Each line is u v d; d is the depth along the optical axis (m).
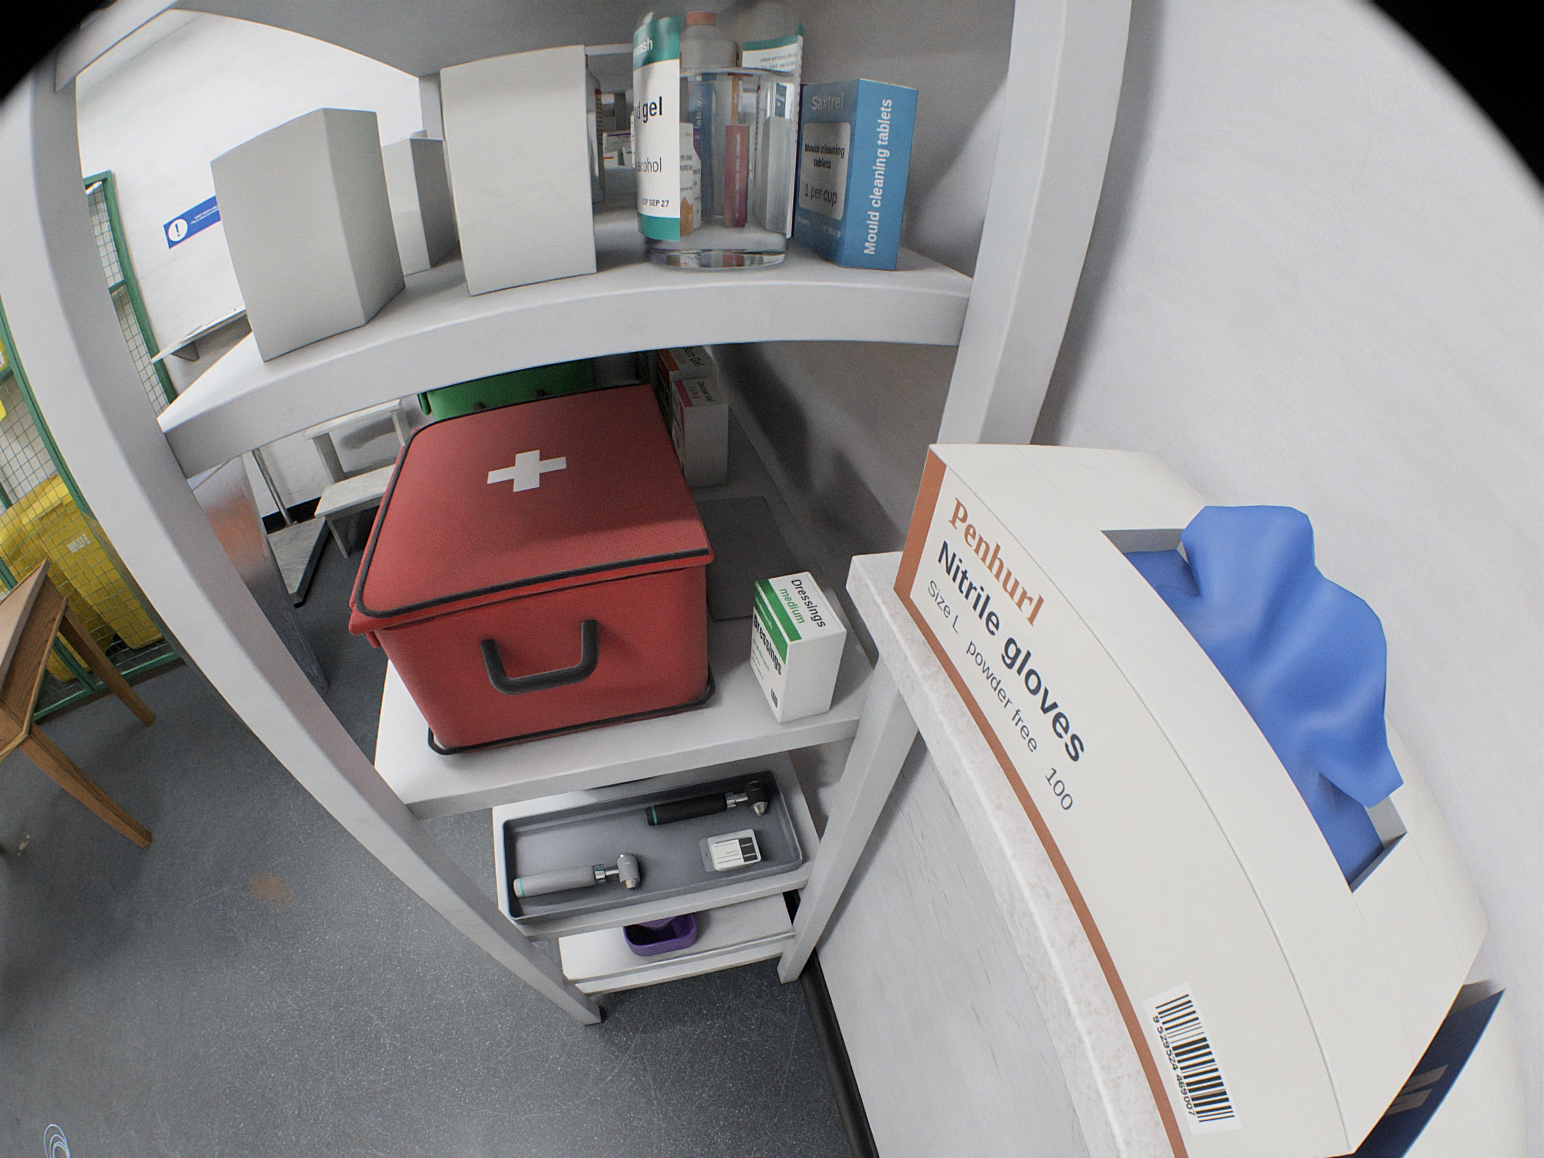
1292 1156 0.077
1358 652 0.106
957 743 0.199
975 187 0.253
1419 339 0.071
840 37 0.271
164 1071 0.935
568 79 0.134
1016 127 0.138
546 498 0.409
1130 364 0.215
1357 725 0.110
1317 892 0.095
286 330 0.187
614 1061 1.113
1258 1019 0.094
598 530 0.385
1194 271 0.153
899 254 0.276
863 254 0.229
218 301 1.237
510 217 0.184
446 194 0.293
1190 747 0.116
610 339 0.215
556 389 0.572
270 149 0.108
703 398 0.615
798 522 0.773
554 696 0.442
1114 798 0.140
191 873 1.256
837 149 0.191
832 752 0.834
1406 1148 0.056
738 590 0.582
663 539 0.380
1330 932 0.089
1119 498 0.176
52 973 0.982
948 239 0.303
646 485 0.417
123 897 1.180
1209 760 0.114
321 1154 0.920
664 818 0.822
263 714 0.280
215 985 1.096
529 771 0.467
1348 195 0.062
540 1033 1.136
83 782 1.015
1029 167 0.146
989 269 0.200
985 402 0.241
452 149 0.147
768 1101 1.077
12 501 1.214
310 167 0.126
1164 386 0.201
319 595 1.883
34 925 1.049
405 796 0.450
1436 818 0.104
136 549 0.173
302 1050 1.048
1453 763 0.105
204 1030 1.024
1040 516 0.163
